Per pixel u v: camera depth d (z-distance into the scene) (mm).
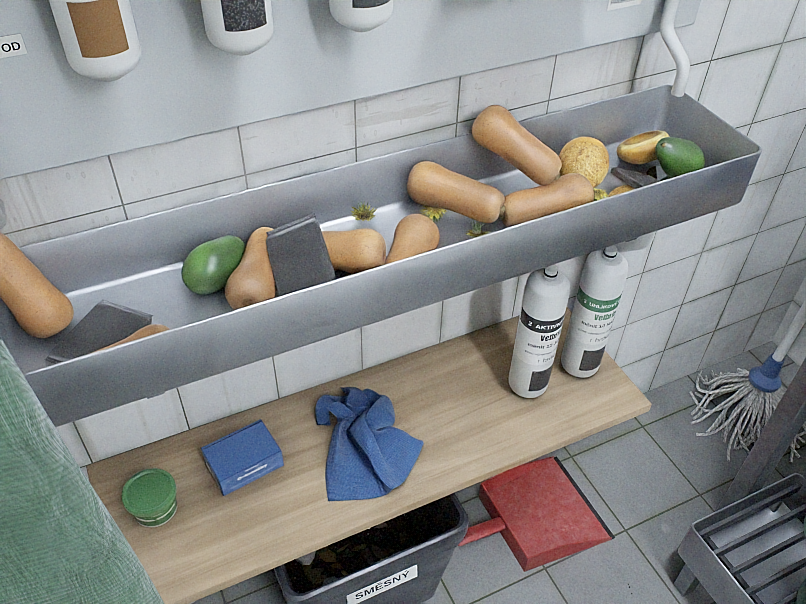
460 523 1290
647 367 1802
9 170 808
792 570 1367
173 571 1065
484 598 1510
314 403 1276
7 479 325
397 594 1391
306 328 874
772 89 1323
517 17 965
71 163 834
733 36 1193
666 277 1575
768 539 1498
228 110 874
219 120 877
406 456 1203
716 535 1502
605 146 1194
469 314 1363
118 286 955
